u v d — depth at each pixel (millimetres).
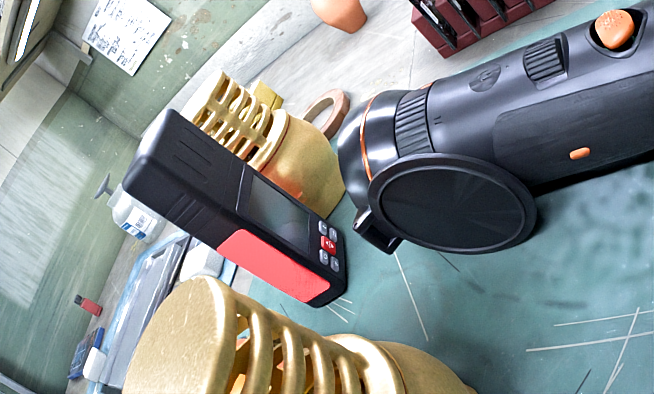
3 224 748
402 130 206
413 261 256
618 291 152
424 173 178
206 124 300
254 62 788
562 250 185
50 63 883
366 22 542
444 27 322
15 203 781
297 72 628
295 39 731
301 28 711
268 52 764
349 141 223
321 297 282
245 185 262
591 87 142
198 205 231
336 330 270
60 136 903
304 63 629
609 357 140
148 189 222
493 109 173
